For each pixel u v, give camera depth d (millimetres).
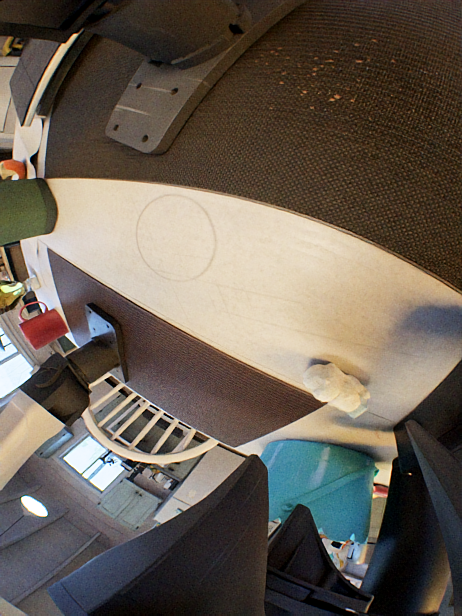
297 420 191
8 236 151
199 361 197
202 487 2014
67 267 235
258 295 131
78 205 162
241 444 297
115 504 1636
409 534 56
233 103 66
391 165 59
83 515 1396
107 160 116
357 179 70
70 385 196
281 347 146
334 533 87
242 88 58
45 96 75
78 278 232
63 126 108
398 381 116
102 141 106
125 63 53
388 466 178
